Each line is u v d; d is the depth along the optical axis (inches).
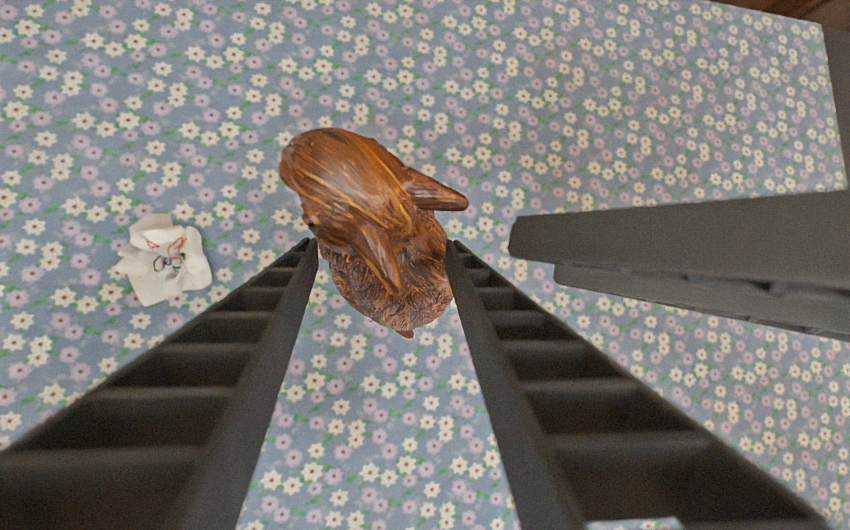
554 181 23.23
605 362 3.11
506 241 22.08
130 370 2.78
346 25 21.84
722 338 24.20
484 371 3.50
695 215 3.05
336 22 21.75
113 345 17.52
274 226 19.61
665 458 2.43
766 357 24.69
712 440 2.40
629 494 2.54
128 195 18.45
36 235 17.48
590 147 24.07
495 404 3.15
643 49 25.96
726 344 24.20
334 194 4.24
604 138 24.37
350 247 4.69
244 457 2.61
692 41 26.94
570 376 3.41
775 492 2.11
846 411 25.42
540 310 3.81
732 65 27.41
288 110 20.54
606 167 24.12
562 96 24.15
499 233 22.06
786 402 24.54
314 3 21.63
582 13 25.32
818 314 4.04
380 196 4.30
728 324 24.43
